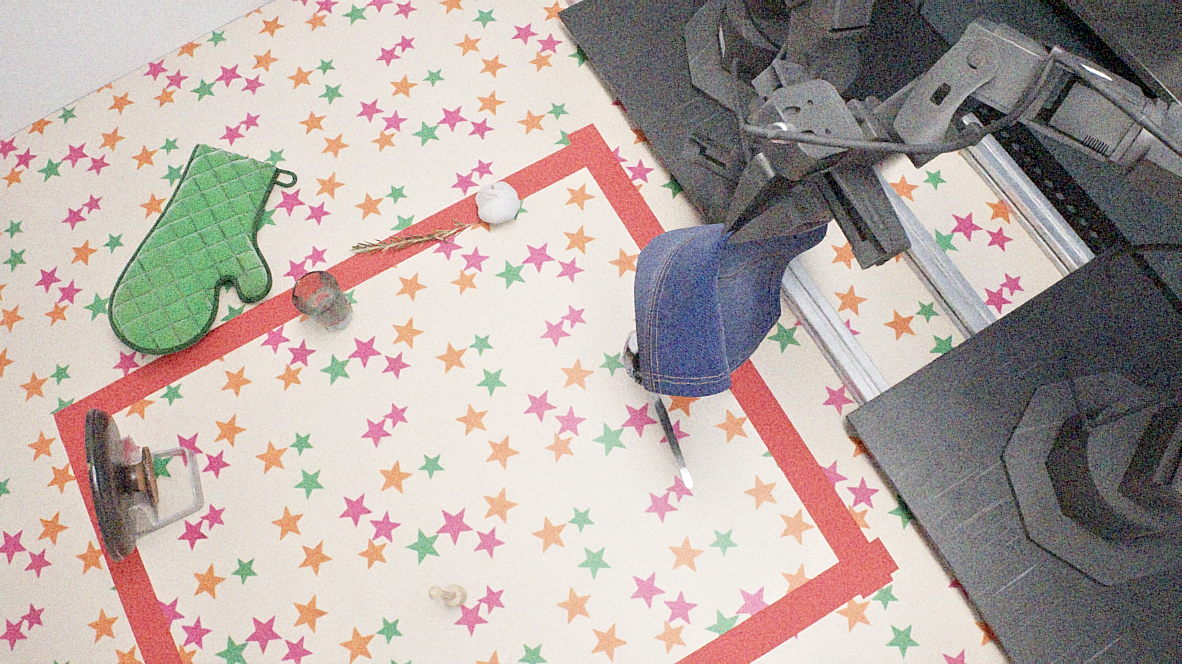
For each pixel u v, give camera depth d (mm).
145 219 994
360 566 842
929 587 810
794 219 547
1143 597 761
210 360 927
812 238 672
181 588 841
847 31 695
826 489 848
